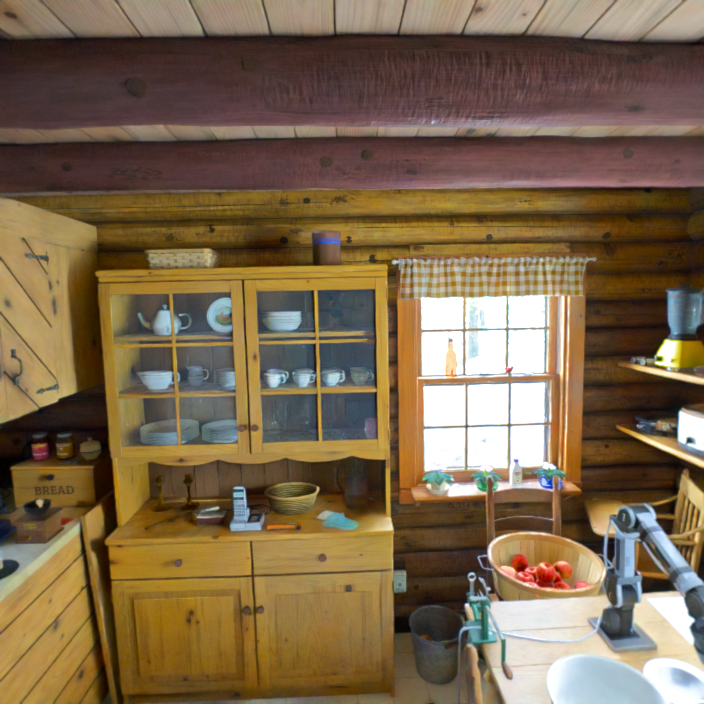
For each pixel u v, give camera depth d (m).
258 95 0.990
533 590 1.737
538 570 1.924
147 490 2.384
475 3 0.897
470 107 1.026
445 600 2.569
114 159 1.554
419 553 2.550
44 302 1.842
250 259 2.348
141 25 0.936
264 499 2.370
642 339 2.462
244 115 1.039
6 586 1.545
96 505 2.082
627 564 1.429
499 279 2.348
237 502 2.059
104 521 2.129
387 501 2.132
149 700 2.119
